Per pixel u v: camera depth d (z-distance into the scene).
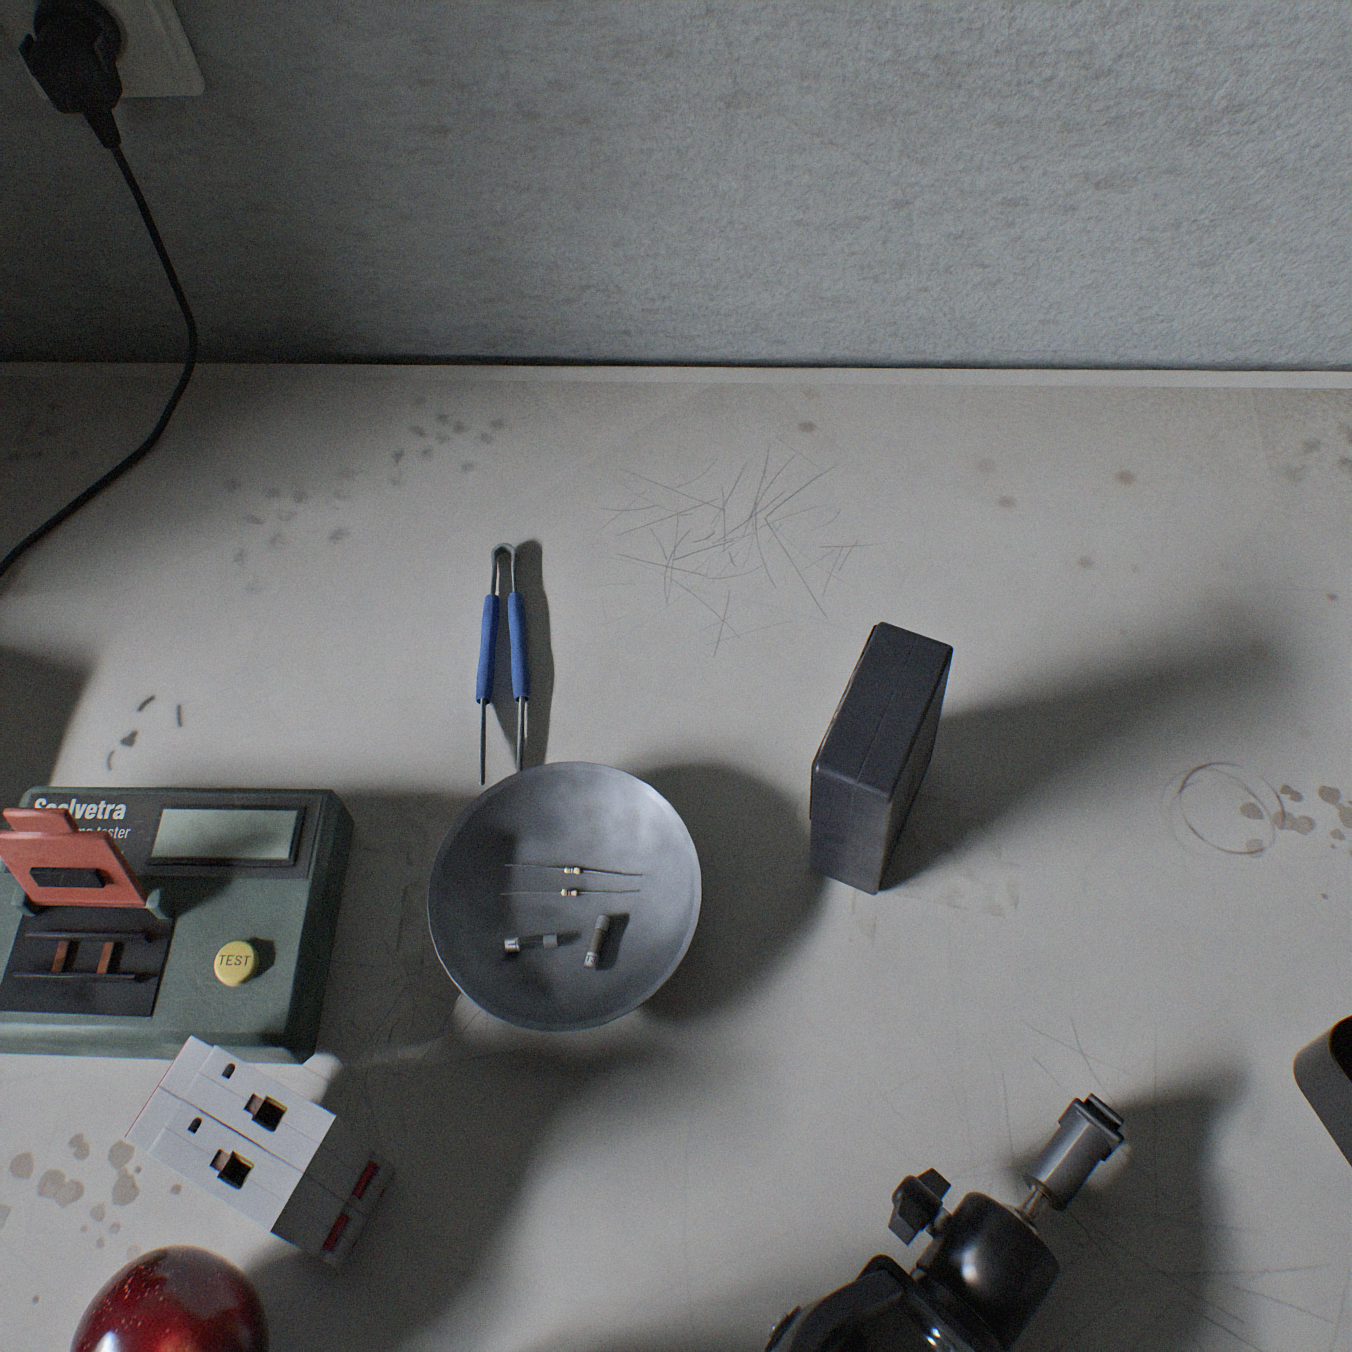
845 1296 0.394
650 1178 0.470
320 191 0.649
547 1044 0.500
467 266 0.678
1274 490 0.604
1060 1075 0.473
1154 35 0.531
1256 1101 0.461
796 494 0.633
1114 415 0.638
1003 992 0.492
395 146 0.621
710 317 0.687
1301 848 0.510
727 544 0.622
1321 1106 0.450
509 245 0.663
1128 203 0.599
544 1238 0.463
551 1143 0.480
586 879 0.523
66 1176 0.493
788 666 0.581
